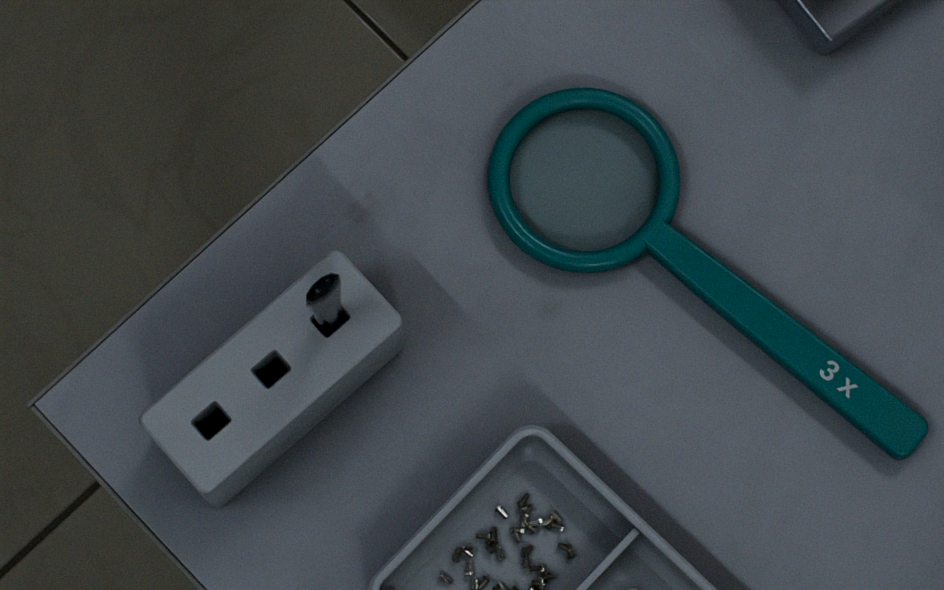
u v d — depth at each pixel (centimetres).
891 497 59.1
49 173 140.2
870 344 60.2
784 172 61.4
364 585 58.3
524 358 59.9
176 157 140.6
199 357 59.8
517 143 61.0
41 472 135.3
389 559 57.0
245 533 58.6
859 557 58.7
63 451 135.7
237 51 142.5
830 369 59.2
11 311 137.9
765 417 59.6
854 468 59.3
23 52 142.3
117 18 143.0
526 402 59.6
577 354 60.0
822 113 61.8
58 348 137.3
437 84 61.9
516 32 62.3
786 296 60.5
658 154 60.8
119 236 139.2
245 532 58.6
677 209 61.1
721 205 61.1
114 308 138.0
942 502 59.1
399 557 56.9
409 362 59.8
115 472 58.9
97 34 142.7
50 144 140.7
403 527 58.7
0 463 135.4
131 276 138.6
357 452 59.2
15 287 138.3
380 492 58.9
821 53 61.8
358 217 60.9
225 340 59.9
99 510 134.8
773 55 62.3
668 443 59.4
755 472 59.2
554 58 62.1
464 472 59.1
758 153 61.5
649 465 59.2
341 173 61.2
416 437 59.3
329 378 56.2
